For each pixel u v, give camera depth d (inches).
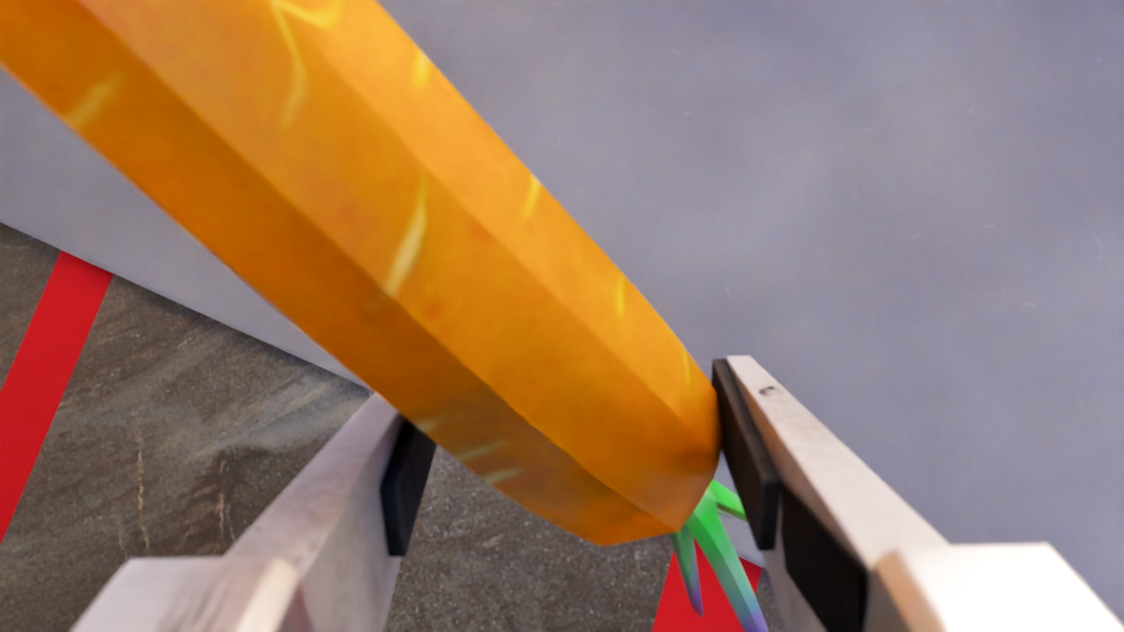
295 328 12.27
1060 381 10.16
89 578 12.18
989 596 2.04
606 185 11.85
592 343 3.25
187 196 2.38
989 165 10.90
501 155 3.01
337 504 2.85
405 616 11.19
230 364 12.53
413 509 3.71
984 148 10.96
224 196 2.37
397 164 2.55
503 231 2.90
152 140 2.23
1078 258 10.44
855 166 11.24
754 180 11.46
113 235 13.24
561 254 3.19
